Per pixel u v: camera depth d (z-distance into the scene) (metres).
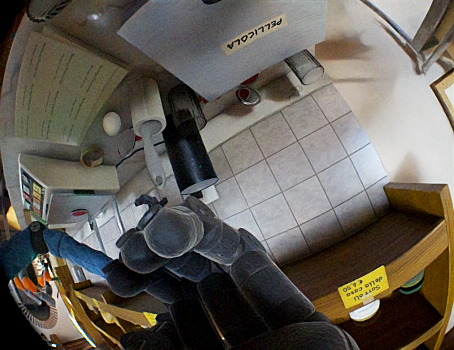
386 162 0.400
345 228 0.407
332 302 0.186
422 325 0.124
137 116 0.243
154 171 0.240
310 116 0.467
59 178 0.241
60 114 0.176
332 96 0.454
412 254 0.160
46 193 0.204
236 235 0.064
